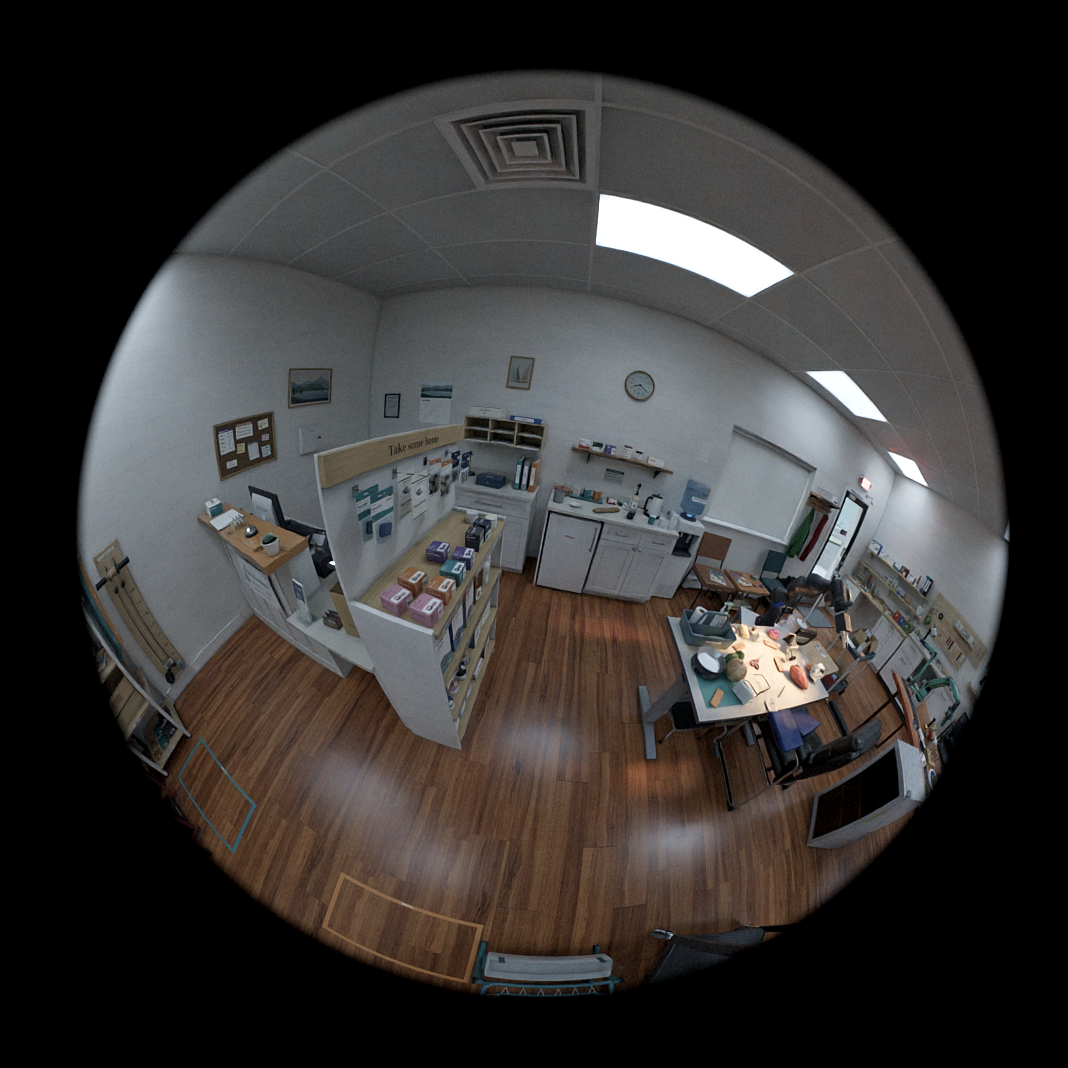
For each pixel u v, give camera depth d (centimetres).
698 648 119.5
